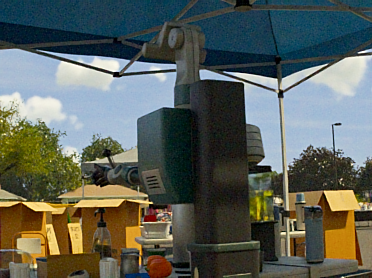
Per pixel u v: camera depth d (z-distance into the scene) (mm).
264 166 2633
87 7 3616
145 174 1328
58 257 2002
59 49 3789
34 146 47201
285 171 4615
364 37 3959
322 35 4209
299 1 3915
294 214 6694
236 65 4512
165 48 1450
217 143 1204
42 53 3658
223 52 4500
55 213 10134
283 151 4634
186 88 1365
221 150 1206
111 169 2048
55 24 3712
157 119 1269
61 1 3503
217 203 1185
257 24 4265
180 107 1369
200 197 1201
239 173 1220
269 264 2451
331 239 6294
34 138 47429
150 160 1298
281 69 4773
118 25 3862
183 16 3901
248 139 1422
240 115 1241
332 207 6230
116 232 6857
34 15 3561
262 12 4160
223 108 1223
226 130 1219
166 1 3746
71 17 3677
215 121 1209
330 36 4197
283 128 4664
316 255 2369
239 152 1227
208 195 1185
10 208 7250
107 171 2055
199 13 3948
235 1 2628
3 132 43499
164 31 1425
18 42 3639
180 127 1268
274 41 4548
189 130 1278
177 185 1242
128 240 6882
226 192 1198
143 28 3930
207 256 1153
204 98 1214
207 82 1217
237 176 1216
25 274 1730
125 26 3891
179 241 2469
